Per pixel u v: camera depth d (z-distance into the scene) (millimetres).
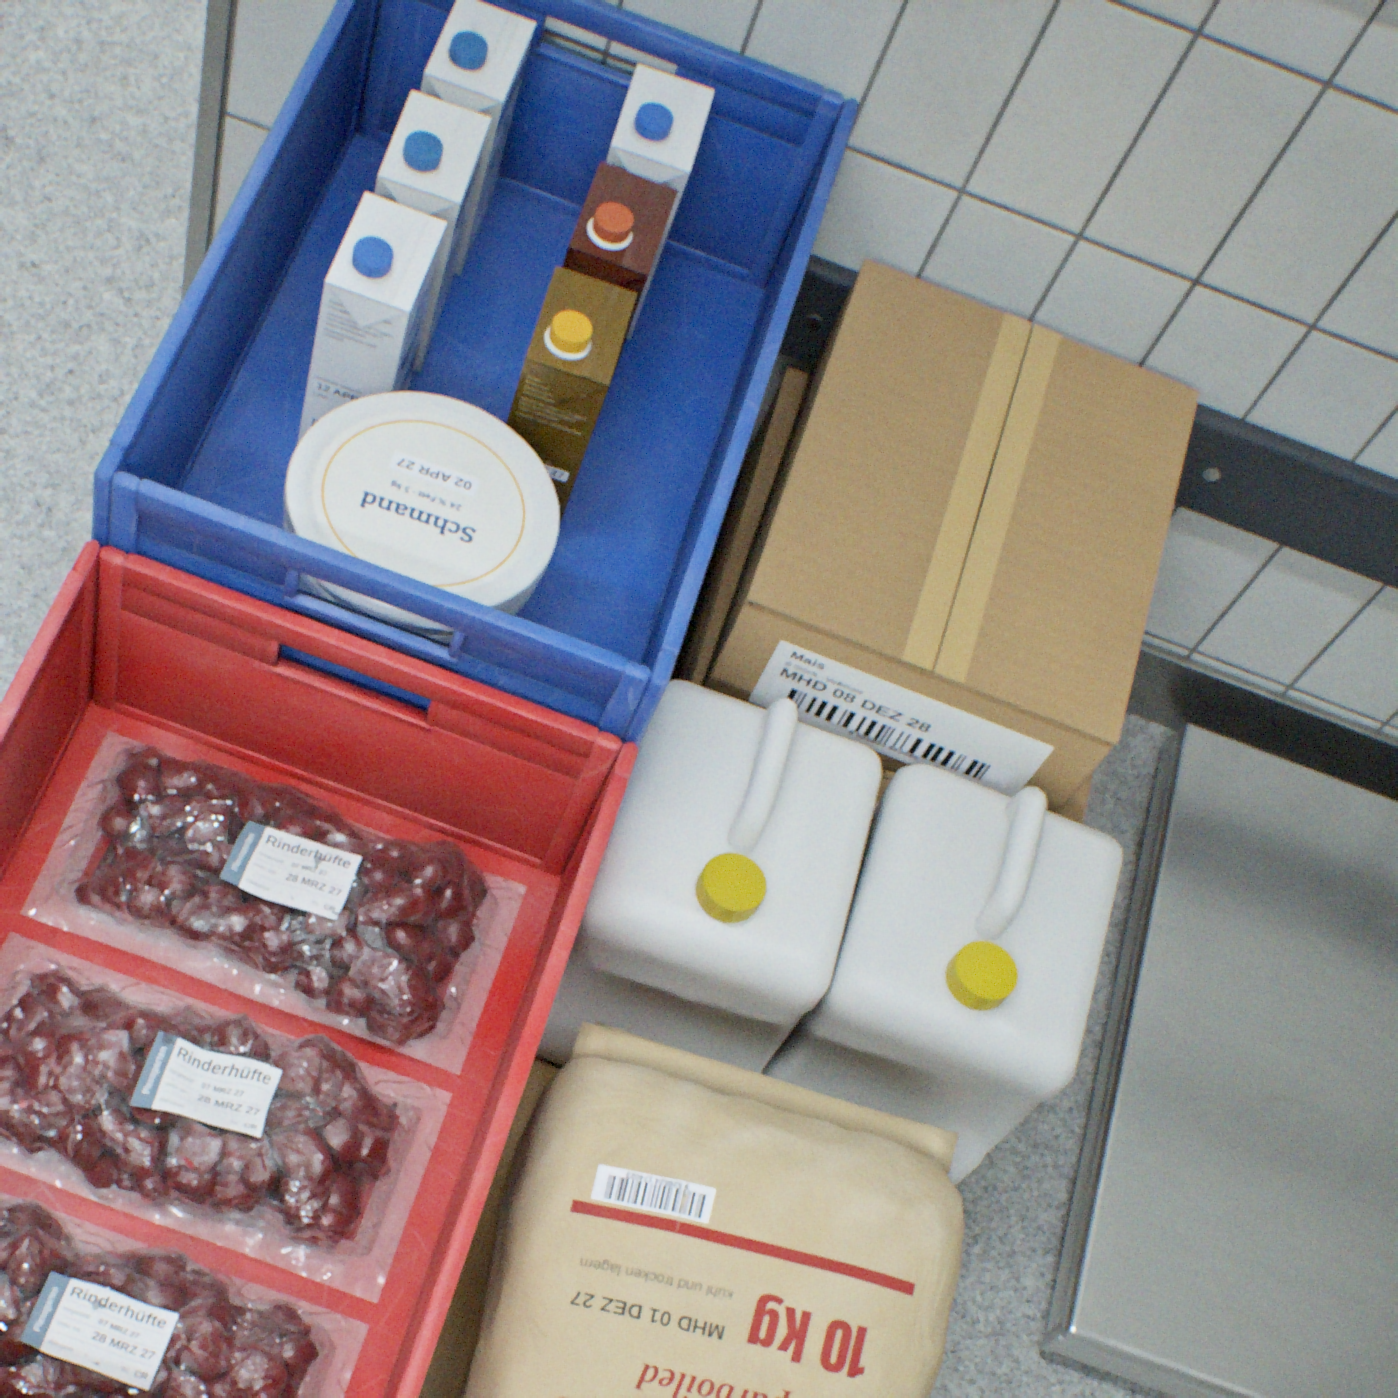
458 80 1668
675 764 1631
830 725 1736
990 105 1724
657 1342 1342
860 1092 1708
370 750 1581
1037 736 1670
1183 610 2140
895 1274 1365
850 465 1712
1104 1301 1892
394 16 1762
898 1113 1718
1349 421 1885
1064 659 1672
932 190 1807
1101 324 1874
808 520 1681
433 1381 1682
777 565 1656
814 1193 1364
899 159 1791
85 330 2222
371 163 1866
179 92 2382
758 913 1591
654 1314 1346
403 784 1607
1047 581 1702
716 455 1699
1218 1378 1882
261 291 1719
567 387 1579
